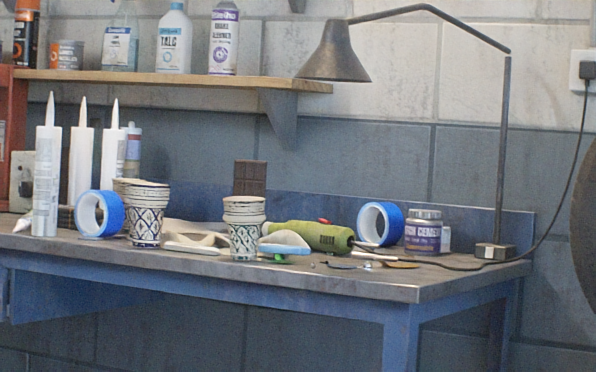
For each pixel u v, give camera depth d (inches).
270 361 108.64
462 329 99.69
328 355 105.78
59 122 120.53
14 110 113.51
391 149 102.81
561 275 95.57
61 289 98.30
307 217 105.65
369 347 103.84
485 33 98.57
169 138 113.91
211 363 111.78
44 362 121.72
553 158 95.87
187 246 85.12
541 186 96.36
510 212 96.62
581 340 94.75
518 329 97.38
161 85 111.23
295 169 107.34
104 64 111.07
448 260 91.73
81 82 116.08
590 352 94.43
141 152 115.51
